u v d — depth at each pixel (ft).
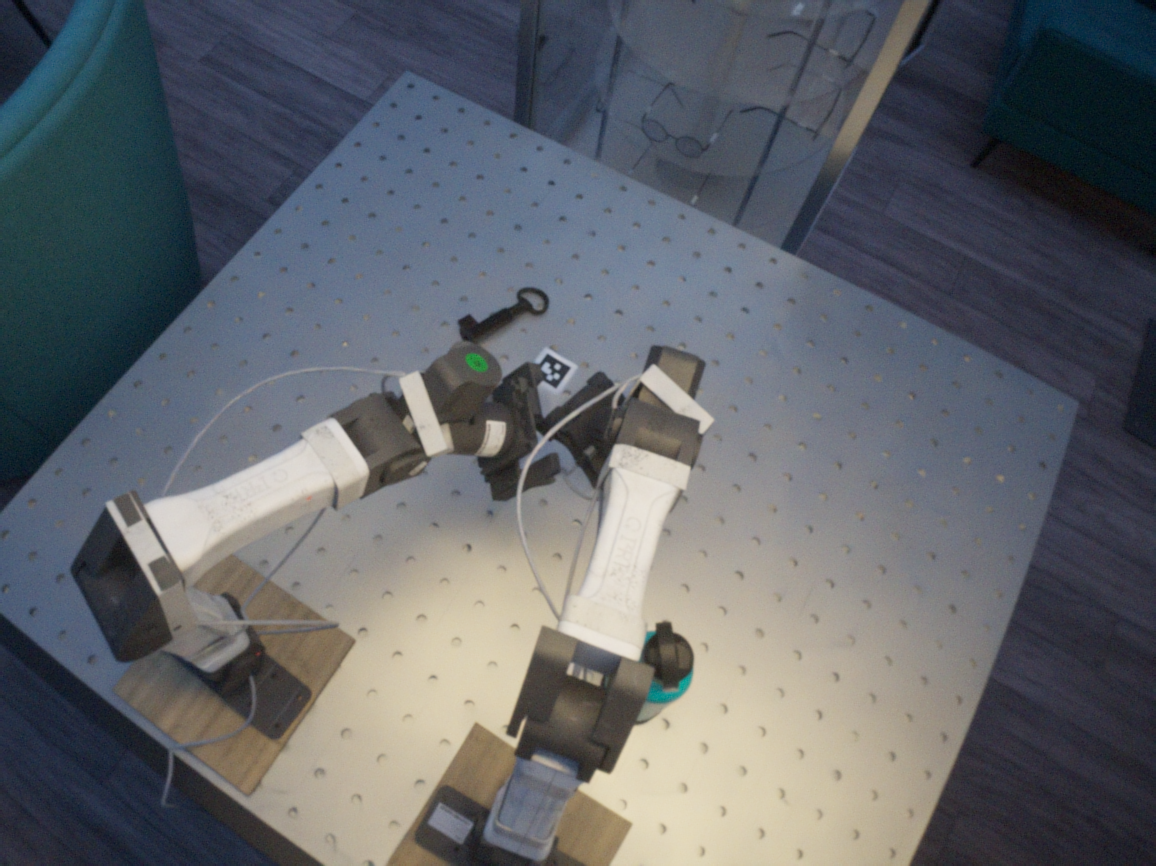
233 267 4.595
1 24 9.699
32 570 3.831
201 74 9.303
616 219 4.758
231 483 2.532
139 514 2.395
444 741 3.556
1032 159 8.850
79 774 6.074
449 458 4.095
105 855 5.808
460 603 3.781
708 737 3.528
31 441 5.798
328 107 9.091
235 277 4.585
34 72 4.060
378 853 3.318
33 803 5.955
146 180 5.170
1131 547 6.866
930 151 8.869
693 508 3.988
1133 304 8.017
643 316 4.468
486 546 3.899
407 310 4.477
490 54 9.468
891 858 3.282
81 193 4.518
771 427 4.188
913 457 4.110
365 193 4.833
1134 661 6.409
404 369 4.315
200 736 3.489
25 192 4.125
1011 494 4.018
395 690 3.612
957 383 4.308
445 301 4.504
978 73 9.425
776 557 3.883
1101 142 7.586
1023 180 8.712
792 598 3.797
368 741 3.518
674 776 3.457
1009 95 7.803
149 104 5.036
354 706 3.581
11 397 5.213
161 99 5.371
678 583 3.827
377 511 3.972
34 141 4.020
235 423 4.174
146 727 3.528
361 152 4.971
